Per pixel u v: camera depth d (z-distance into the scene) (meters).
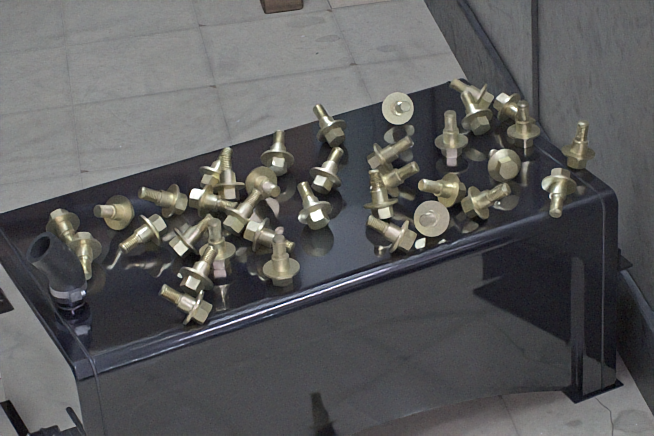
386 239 1.710
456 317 1.771
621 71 1.826
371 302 1.700
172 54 2.662
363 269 1.695
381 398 1.773
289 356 1.698
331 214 1.783
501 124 1.919
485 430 1.851
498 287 1.779
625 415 1.856
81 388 1.594
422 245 1.723
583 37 1.948
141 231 1.739
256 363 1.684
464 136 1.870
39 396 1.761
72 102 2.551
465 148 1.879
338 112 2.470
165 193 1.788
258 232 1.713
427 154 1.874
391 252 1.707
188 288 1.661
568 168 1.829
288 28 2.712
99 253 1.733
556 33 2.057
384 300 1.706
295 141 1.917
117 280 1.706
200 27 2.737
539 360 1.848
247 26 2.728
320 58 2.617
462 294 1.762
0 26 2.791
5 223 1.811
